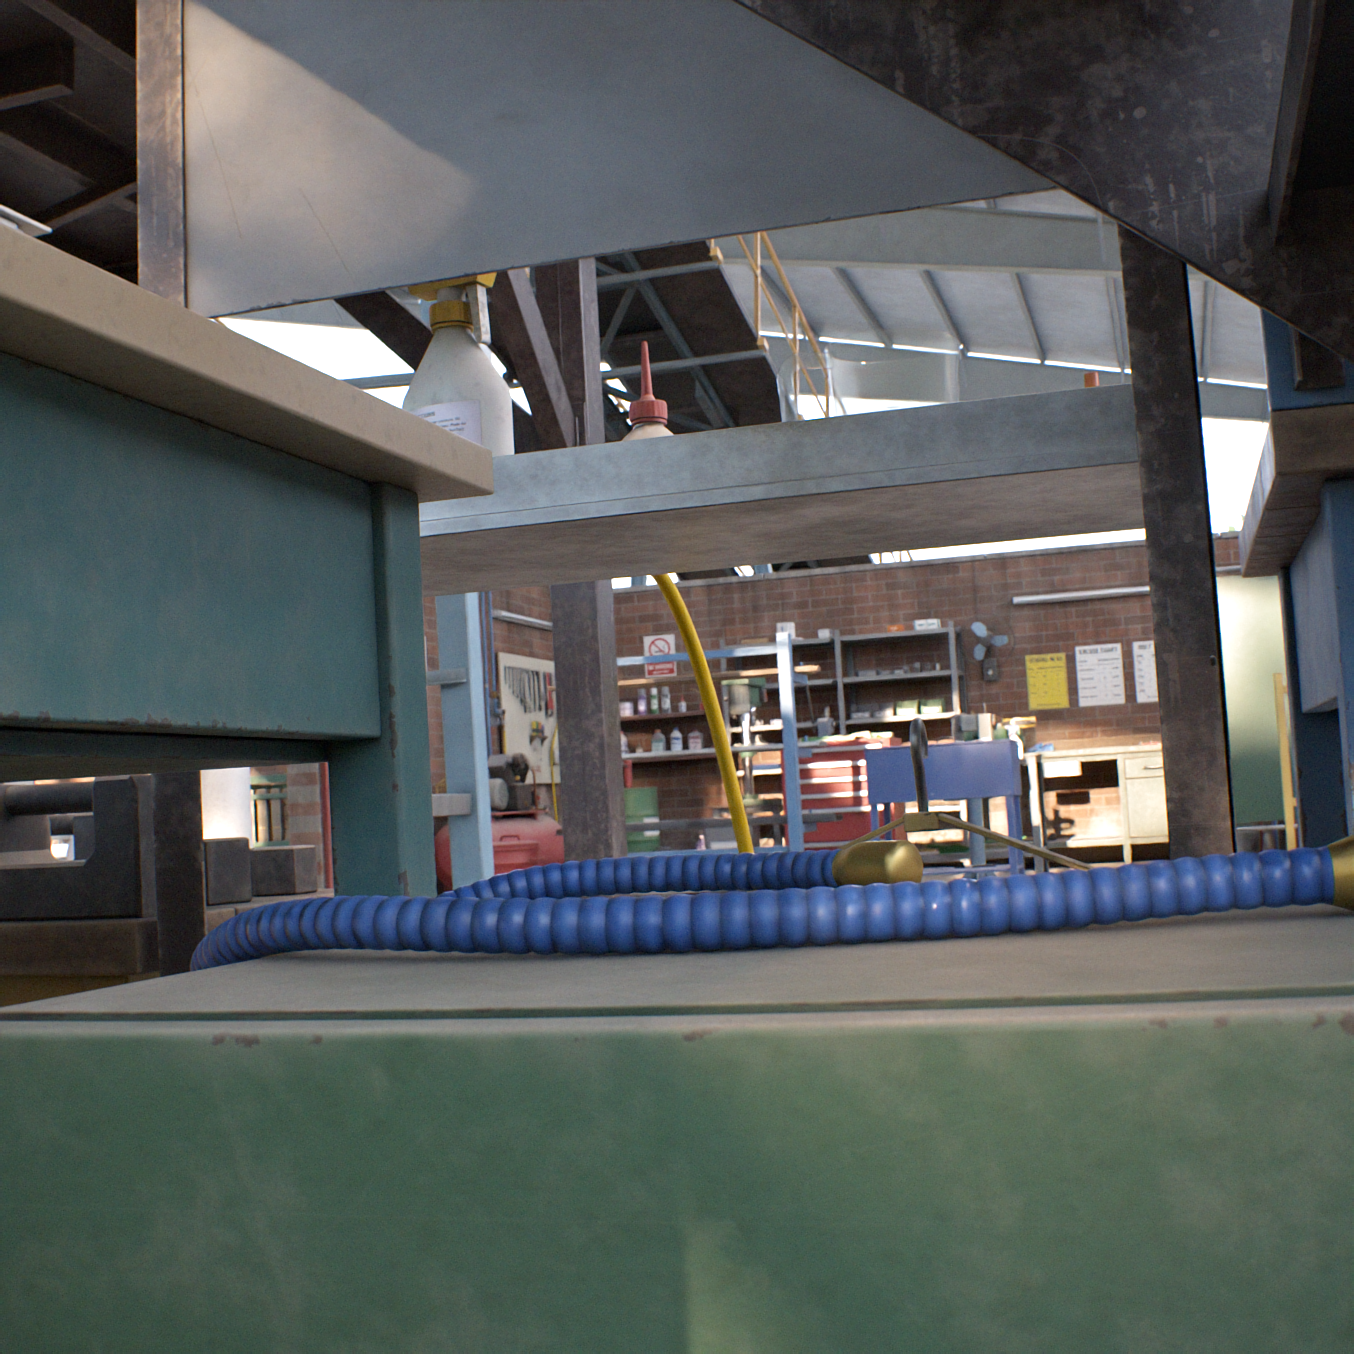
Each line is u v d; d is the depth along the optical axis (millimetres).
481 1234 364
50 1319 394
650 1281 352
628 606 13898
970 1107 335
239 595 717
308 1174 376
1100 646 12796
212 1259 382
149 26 1254
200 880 1198
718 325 12606
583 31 1155
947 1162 336
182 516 679
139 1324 387
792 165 1106
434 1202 367
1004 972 397
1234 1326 318
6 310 532
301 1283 375
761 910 490
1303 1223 316
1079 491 1127
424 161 1184
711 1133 350
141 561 649
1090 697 12796
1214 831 1003
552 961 495
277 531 753
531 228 1157
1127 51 954
